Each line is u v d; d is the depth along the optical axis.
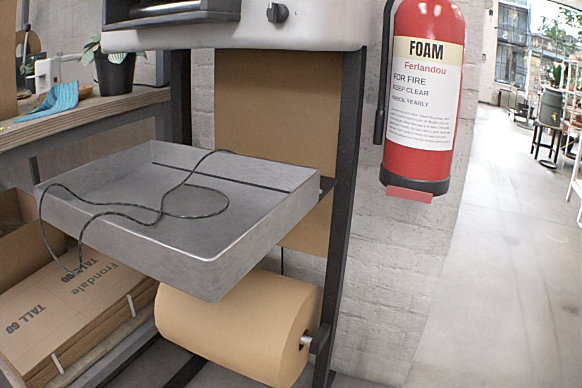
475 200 2.592
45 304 0.906
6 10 0.536
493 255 1.866
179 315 0.823
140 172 0.744
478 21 0.659
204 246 0.494
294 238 0.963
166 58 0.915
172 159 0.769
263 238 0.473
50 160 1.518
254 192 0.671
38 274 1.035
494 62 8.136
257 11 0.464
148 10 0.502
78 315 0.896
